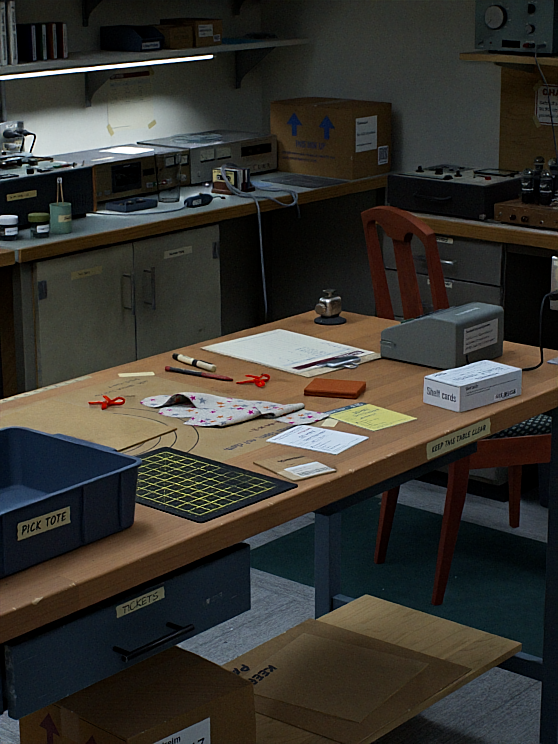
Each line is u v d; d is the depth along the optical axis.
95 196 4.937
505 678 3.890
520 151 5.448
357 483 2.705
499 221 4.789
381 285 4.356
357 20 5.800
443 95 5.632
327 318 3.644
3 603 2.178
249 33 6.047
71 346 4.712
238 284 6.233
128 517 2.430
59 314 4.656
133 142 5.688
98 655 2.362
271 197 5.234
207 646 4.070
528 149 5.427
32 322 4.609
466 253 4.859
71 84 5.428
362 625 3.657
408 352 3.307
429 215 4.936
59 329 4.665
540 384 3.169
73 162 4.871
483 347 3.305
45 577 2.263
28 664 2.258
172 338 5.029
